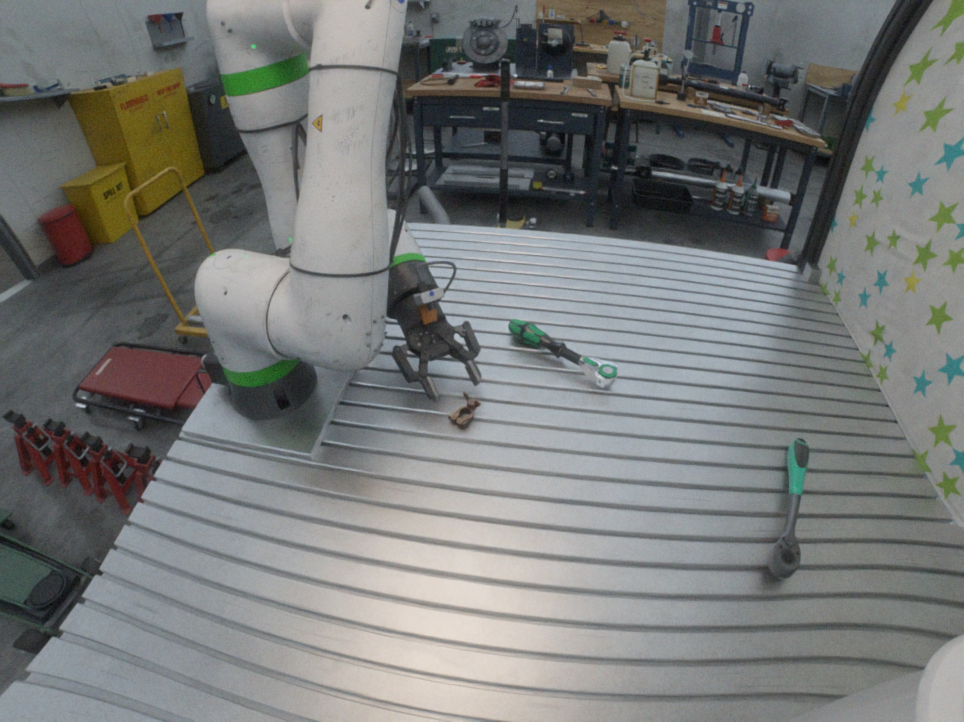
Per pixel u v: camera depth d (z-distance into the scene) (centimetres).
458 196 345.1
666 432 75.2
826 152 453.5
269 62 52.8
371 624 53.3
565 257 115.2
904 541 57.5
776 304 103.1
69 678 44.7
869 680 44.3
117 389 183.6
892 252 78.4
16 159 260.7
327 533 62.4
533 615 54.4
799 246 305.4
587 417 77.9
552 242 120.5
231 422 74.7
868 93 81.6
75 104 286.7
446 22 495.5
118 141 304.5
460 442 74.3
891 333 78.6
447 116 276.7
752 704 43.8
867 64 79.4
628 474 69.5
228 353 67.2
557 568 59.0
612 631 52.4
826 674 45.1
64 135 288.0
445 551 60.9
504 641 52.0
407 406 79.8
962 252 61.5
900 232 75.7
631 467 70.4
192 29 385.4
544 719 44.9
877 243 83.5
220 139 402.6
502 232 124.3
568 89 265.3
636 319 97.5
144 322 239.2
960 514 58.3
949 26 67.3
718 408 78.8
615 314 98.3
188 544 60.7
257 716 43.6
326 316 56.6
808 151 242.3
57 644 47.2
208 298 62.2
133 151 314.8
